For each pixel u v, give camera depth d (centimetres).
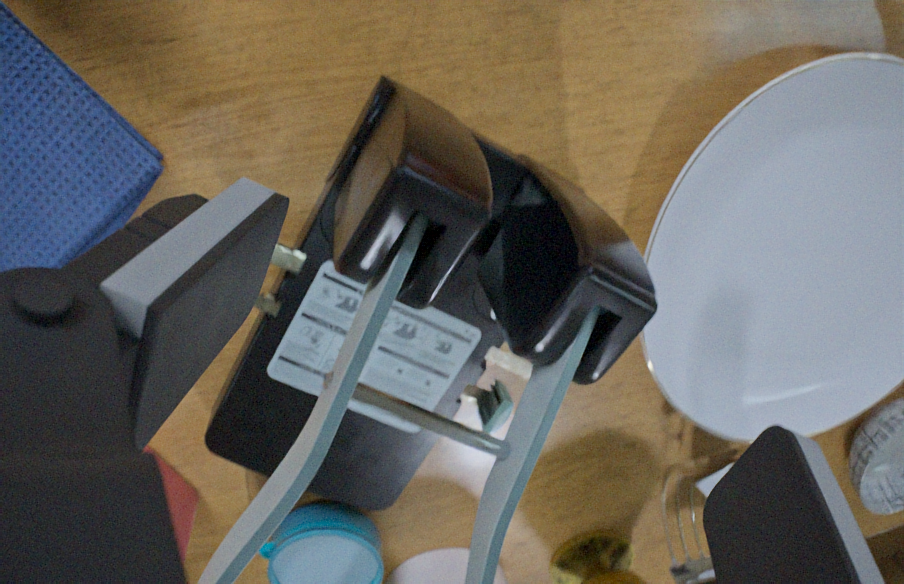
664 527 49.7
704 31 35.2
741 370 44.4
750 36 35.6
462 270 35.6
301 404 37.8
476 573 26.2
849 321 44.2
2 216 33.1
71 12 30.3
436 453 44.8
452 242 23.5
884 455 51.4
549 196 30.1
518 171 33.7
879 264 42.6
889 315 44.4
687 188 36.5
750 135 36.5
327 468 39.9
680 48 35.4
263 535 22.6
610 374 44.0
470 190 23.5
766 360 44.5
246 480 43.6
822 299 43.1
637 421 46.1
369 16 32.7
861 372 45.5
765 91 34.2
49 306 5.0
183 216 8.2
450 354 37.7
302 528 42.8
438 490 46.2
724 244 40.1
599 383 44.2
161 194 34.9
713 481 41.7
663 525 49.8
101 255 6.9
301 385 37.2
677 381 42.3
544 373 27.3
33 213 33.3
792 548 8.1
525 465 25.9
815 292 42.7
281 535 43.4
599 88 35.8
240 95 33.4
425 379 38.2
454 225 23.2
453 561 47.4
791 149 38.0
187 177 34.8
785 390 45.5
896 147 38.8
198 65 32.4
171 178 34.7
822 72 34.4
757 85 36.9
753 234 40.1
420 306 25.0
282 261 34.3
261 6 31.7
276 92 33.6
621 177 38.2
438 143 24.7
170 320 6.3
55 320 5.1
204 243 7.2
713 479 41.9
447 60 34.1
